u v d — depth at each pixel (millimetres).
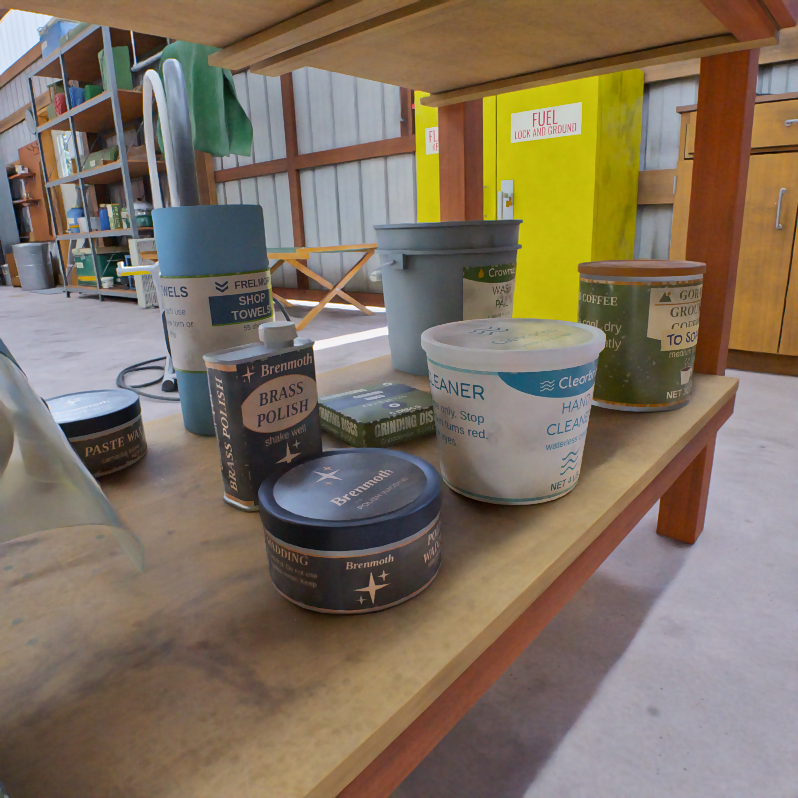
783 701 619
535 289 2335
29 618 355
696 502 917
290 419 500
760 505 1054
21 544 444
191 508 496
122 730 270
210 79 3314
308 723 273
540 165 2185
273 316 690
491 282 852
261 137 4123
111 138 5550
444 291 842
